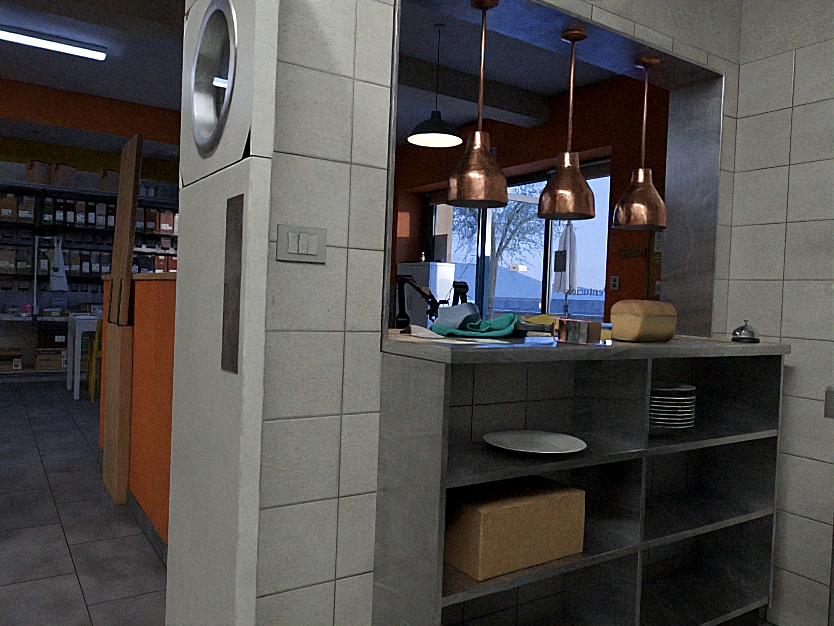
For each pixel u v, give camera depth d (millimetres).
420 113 7015
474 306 1878
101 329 5926
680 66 2276
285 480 1487
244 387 1066
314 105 1490
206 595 1206
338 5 1513
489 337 1779
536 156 6438
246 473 1073
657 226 2285
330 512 1554
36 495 3320
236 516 1075
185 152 1408
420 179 8158
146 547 2715
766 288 2315
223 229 1169
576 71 5556
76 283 7656
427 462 1435
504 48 5113
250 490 1078
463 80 5686
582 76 5672
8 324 7298
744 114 2397
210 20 1273
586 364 1953
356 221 1561
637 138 5439
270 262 1447
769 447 2174
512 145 6737
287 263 1469
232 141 1137
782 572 2248
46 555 2596
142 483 2978
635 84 5468
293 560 1506
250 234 1061
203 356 1258
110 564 2536
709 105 2390
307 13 1472
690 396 1944
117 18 4249
